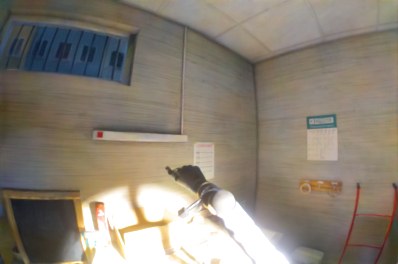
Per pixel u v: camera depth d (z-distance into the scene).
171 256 0.675
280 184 1.511
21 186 0.451
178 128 1.107
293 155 1.431
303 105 1.366
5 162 0.400
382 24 0.564
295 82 1.425
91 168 0.729
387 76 0.690
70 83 0.661
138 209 0.855
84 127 0.717
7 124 0.419
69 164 0.651
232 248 0.746
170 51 1.085
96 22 0.765
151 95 0.985
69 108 0.662
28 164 0.496
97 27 0.787
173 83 1.095
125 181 0.849
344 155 1.038
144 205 0.909
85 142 0.717
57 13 0.558
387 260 0.448
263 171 1.683
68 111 0.659
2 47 0.376
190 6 0.943
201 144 1.231
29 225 0.349
